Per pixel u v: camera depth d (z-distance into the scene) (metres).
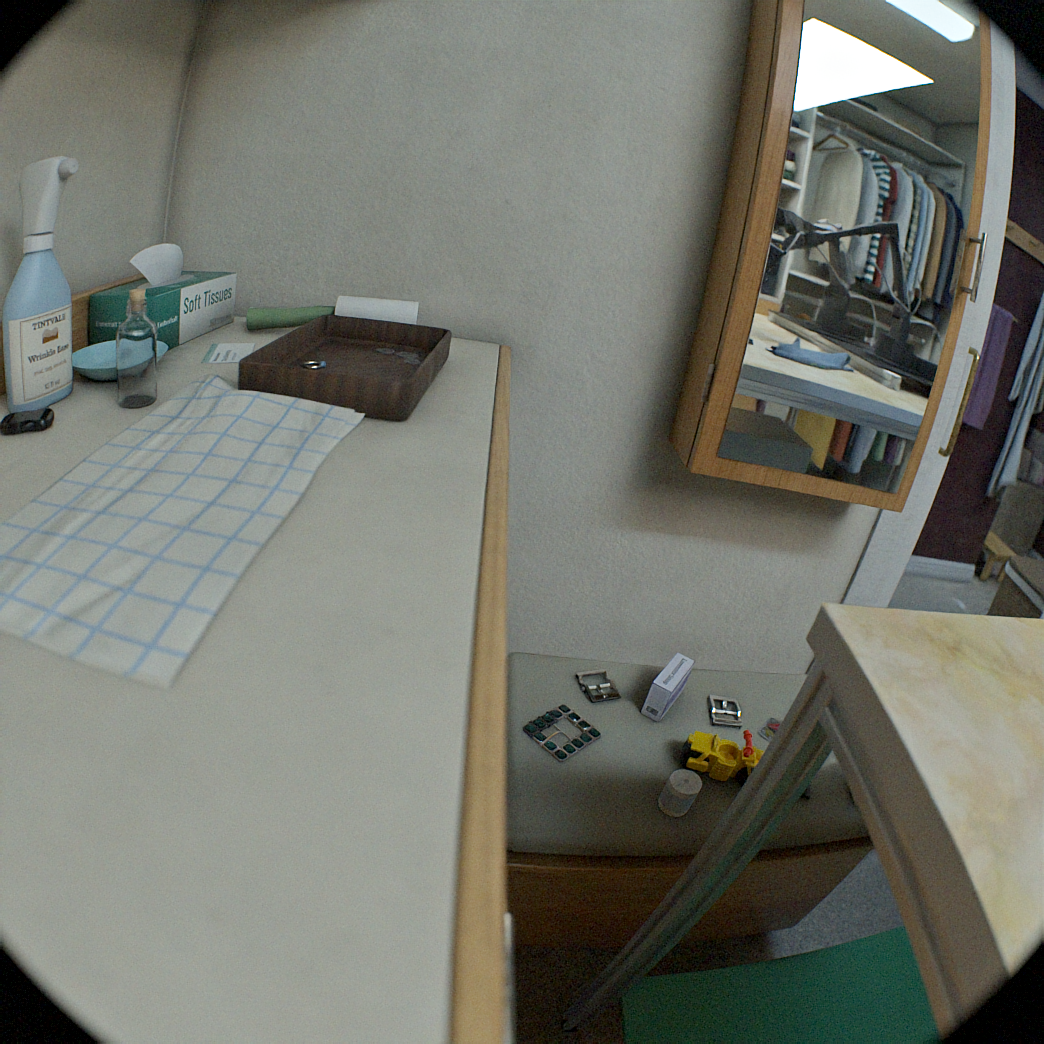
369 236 0.773
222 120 0.676
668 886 0.749
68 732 0.175
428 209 0.759
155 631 0.236
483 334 0.841
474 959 0.144
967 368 0.887
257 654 0.244
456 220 0.768
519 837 0.660
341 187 0.739
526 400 0.884
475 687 0.255
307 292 0.805
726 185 0.733
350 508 0.369
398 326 0.700
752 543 0.994
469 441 0.495
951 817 0.214
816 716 0.374
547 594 1.033
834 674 0.349
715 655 1.102
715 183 0.739
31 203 0.344
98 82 0.441
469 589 0.317
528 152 0.725
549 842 0.663
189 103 0.655
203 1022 0.101
